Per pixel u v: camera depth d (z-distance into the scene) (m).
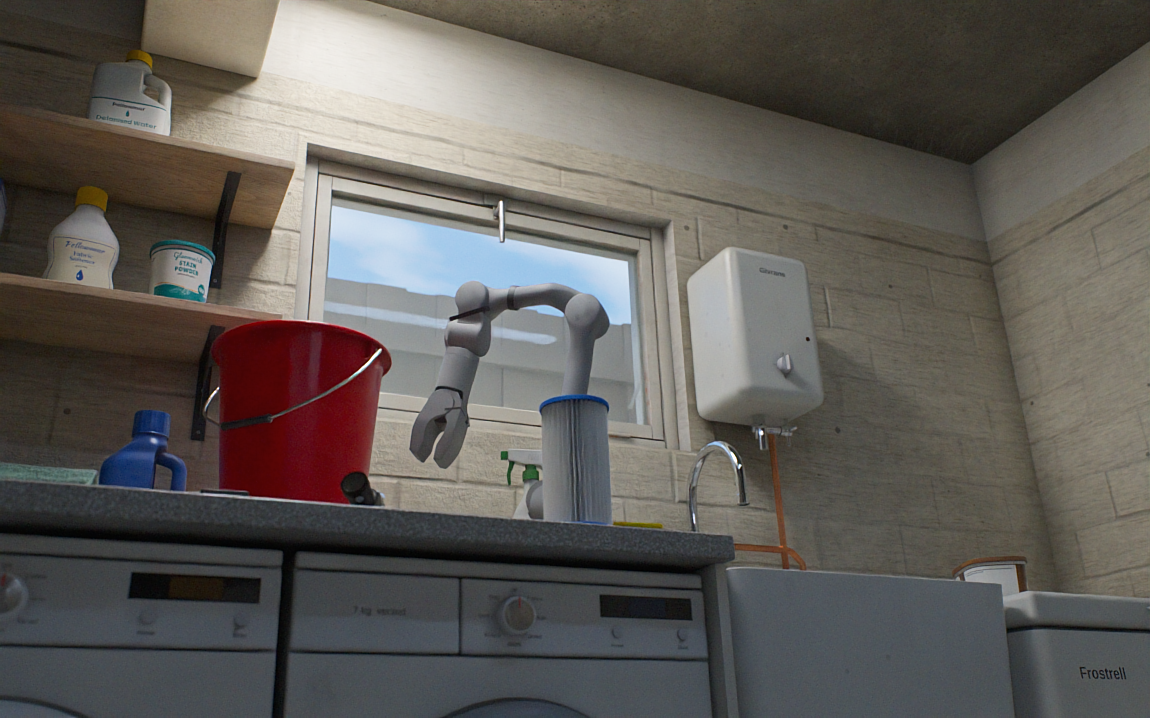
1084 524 2.582
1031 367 2.796
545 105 2.493
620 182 2.503
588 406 1.526
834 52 2.599
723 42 2.552
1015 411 2.791
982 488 2.635
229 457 1.480
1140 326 2.511
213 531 1.236
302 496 1.441
